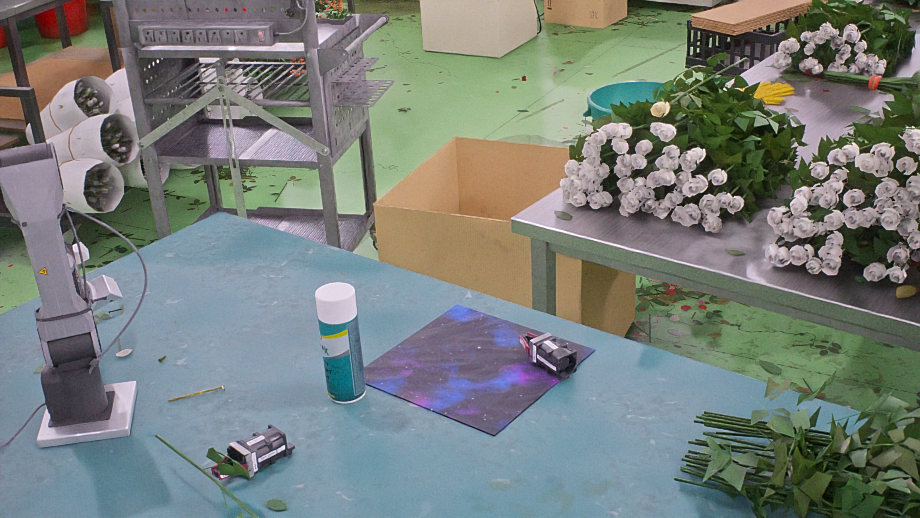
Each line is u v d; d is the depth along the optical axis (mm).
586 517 1414
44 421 1654
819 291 1884
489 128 5098
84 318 1588
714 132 2173
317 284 2054
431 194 3282
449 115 5300
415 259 2969
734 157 2136
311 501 1473
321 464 1547
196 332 1912
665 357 1756
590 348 1788
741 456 1423
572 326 1861
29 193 1476
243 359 1821
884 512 1341
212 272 2125
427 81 5829
